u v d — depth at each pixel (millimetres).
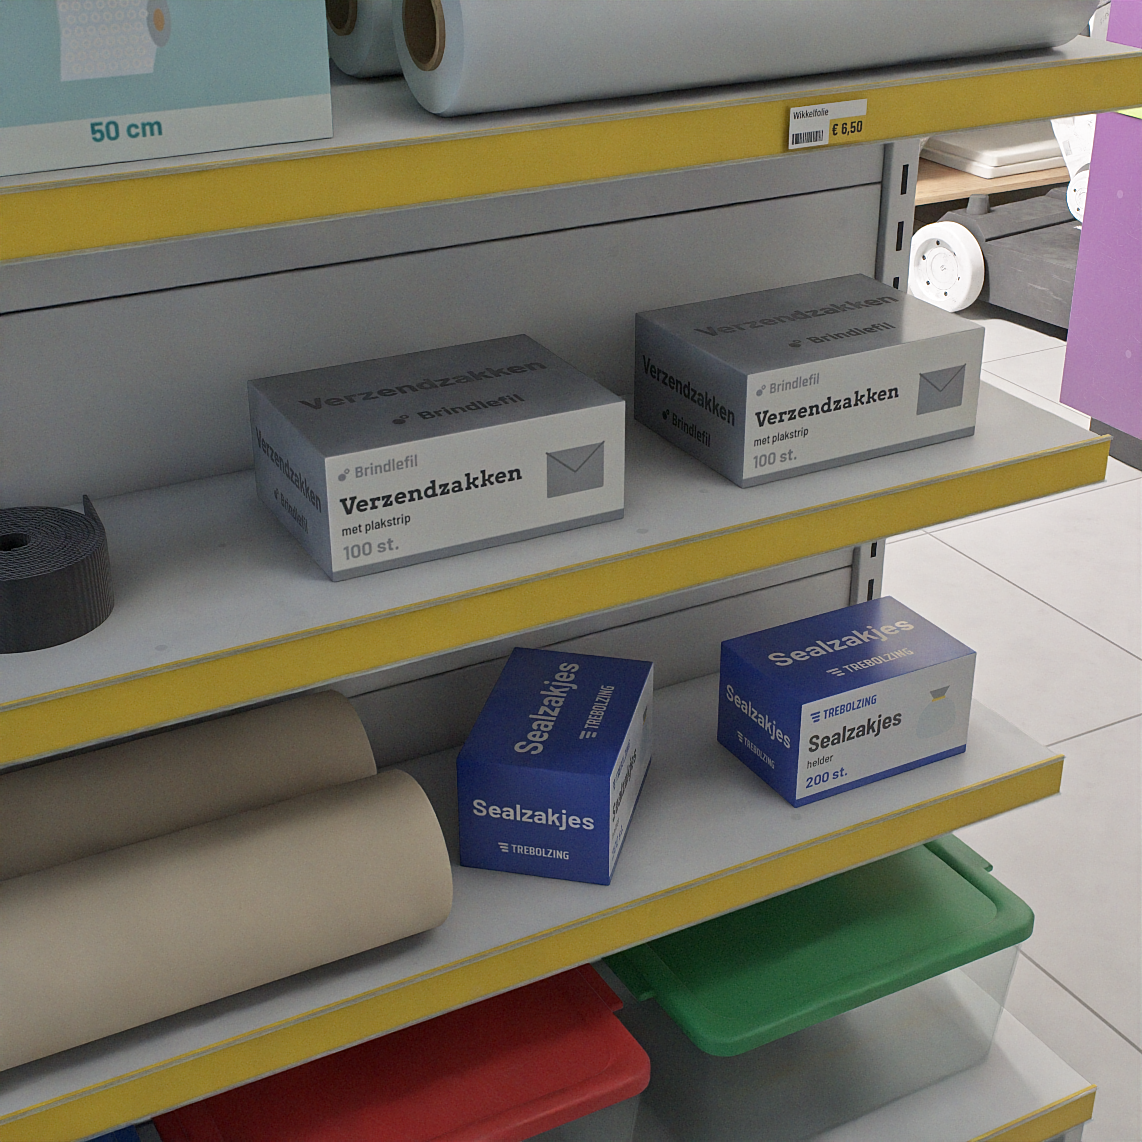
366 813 1250
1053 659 2569
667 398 1377
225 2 965
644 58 1081
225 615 1131
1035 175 4453
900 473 1335
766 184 1473
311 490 1171
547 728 1381
